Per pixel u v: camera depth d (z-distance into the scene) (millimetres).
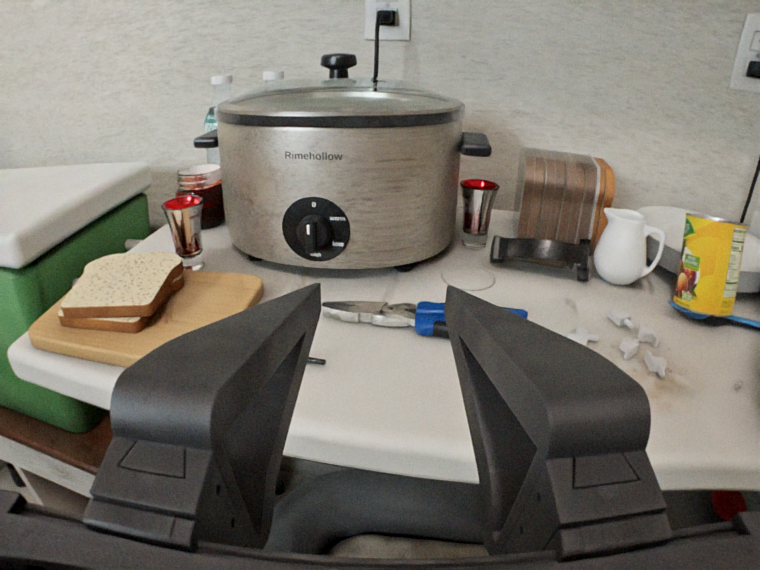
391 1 652
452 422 336
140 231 751
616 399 72
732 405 331
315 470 1146
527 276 541
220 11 702
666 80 622
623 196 726
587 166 564
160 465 68
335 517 929
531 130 711
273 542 813
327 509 920
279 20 697
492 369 100
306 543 854
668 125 655
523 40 648
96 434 649
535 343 96
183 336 93
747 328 437
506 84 686
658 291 513
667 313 468
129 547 56
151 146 841
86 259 617
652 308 478
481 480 107
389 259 514
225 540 74
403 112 446
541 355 89
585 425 70
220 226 663
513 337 99
